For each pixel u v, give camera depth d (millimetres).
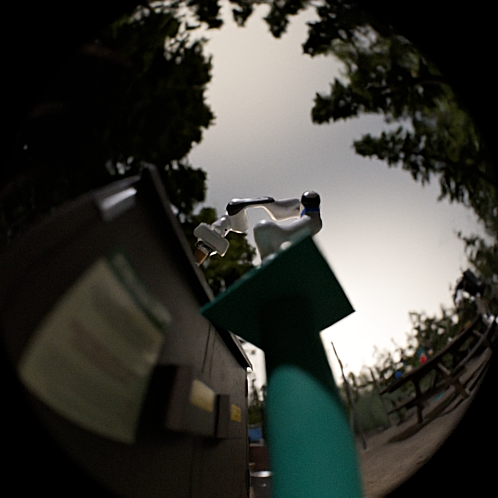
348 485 82
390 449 779
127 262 273
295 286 363
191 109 8408
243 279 353
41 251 112
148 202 366
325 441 144
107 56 1908
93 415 115
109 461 88
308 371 235
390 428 1860
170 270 418
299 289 369
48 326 105
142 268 313
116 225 257
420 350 2799
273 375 259
